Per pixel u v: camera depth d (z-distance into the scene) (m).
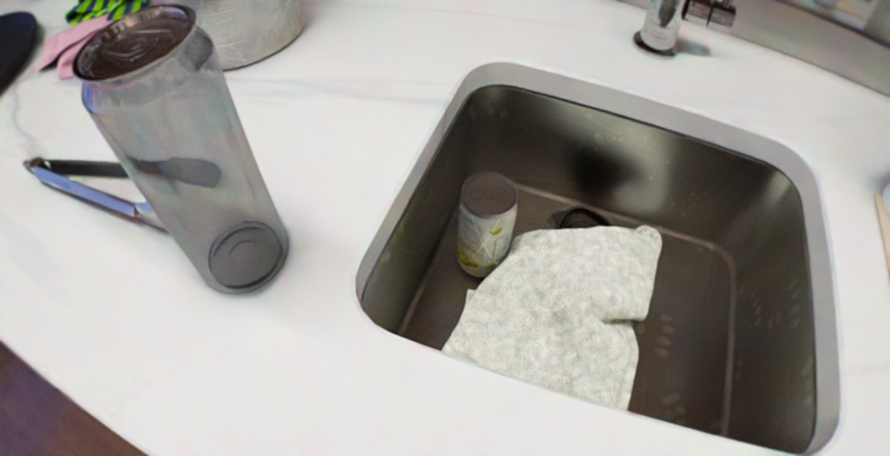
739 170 0.432
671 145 0.446
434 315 0.476
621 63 0.447
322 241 0.323
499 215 0.411
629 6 0.520
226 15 0.392
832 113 0.417
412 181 0.376
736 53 0.471
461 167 0.525
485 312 0.453
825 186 0.355
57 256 0.313
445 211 0.513
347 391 0.262
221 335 0.281
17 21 0.547
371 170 0.360
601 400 0.416
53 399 1.103
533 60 0.445
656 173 0.480
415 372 0.269
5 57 0.497
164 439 0.240
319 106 0.405
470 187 0.431
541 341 0.434
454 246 0.524
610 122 0.455
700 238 0.524
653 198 0.508
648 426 0.247
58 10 0.574
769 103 0.420
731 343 0.448
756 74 0.449
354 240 0.323
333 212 0.337
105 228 0.329
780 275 0.388
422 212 0.424
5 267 0.306
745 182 0.440
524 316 0.440
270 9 0.416
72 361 0.264
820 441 0.246
